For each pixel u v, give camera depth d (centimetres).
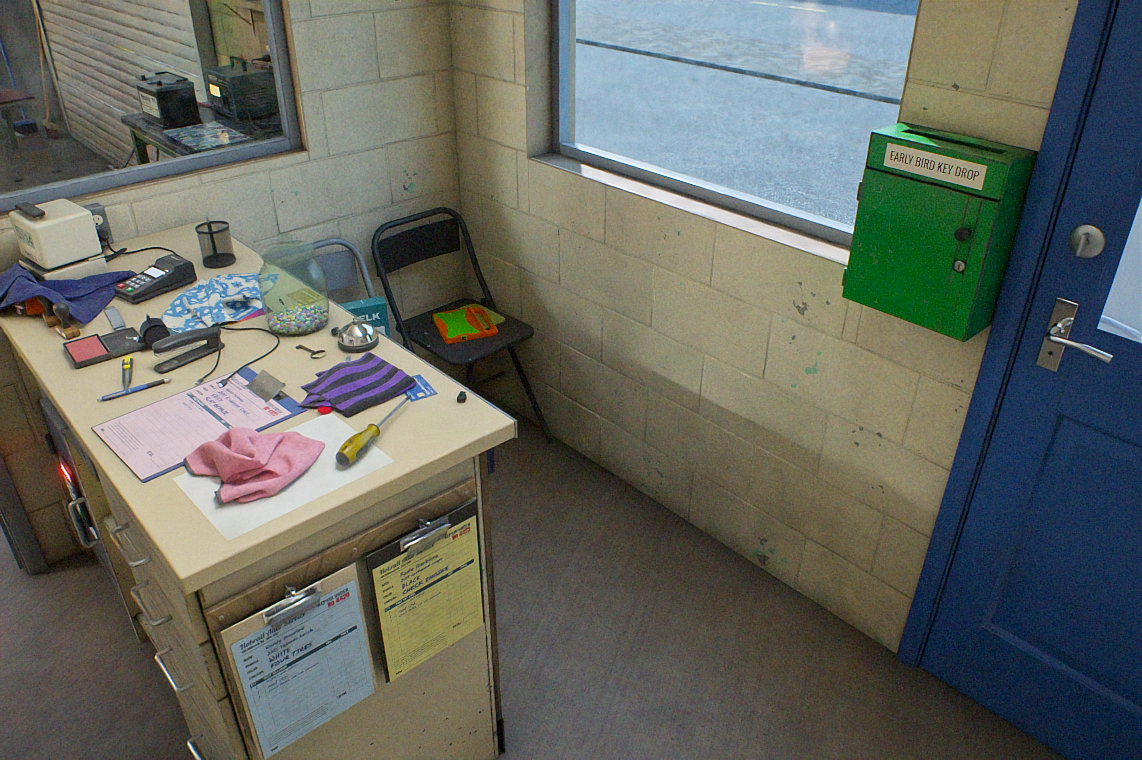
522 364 312.1
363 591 148.5
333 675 147.0
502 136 274.8
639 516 274.4
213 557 123.8
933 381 189.5
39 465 240.5
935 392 190.0
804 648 227.3
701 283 232.5
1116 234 151.4
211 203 245.5
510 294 302.4
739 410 237.9
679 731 205.3
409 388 163.5
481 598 166.9
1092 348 155.8
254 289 202.9
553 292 283.2
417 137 283.6
